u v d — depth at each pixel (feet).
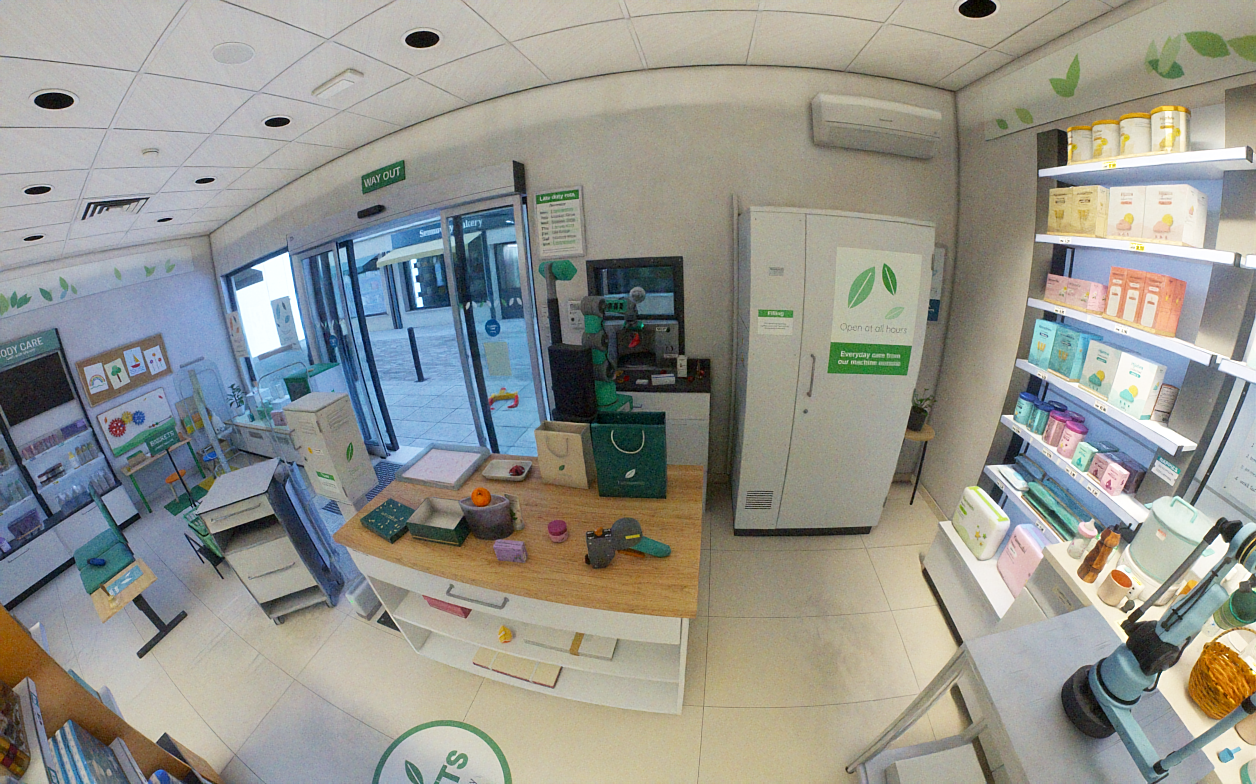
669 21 4.270
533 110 6.669
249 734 2.648
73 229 3.077
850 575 6.040
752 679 4.475
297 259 8.962
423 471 4.827
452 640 4.845
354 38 3.175
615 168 6.975
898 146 5.416
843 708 3.762
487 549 3.539
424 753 3.285
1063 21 1.817
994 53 3.184
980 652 1.743
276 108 4.023
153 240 6.762
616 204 7.266
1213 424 1.243
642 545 3.310
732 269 7.406
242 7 1.701
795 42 4.596
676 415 7.401
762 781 3.056
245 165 5.557
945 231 6.166
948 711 3.212
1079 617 1.605
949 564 4.792
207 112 3.035
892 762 2.603
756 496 6.864
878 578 5.835
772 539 7.252
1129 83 1.460
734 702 4.169
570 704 4.259
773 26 4.194
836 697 3.945
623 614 3.020
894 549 6.415
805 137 6.099
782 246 5.177
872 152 5.922
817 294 5.345
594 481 4.677
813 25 3.977
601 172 7.046
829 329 5.508
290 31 2.443
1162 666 0.639
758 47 4.941
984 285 5.452
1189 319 1.523
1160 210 1.421
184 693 2.677
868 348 5.492
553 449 4.435
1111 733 0.758
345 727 3.327
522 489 4.544
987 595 3.649
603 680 4.369
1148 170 1.494
